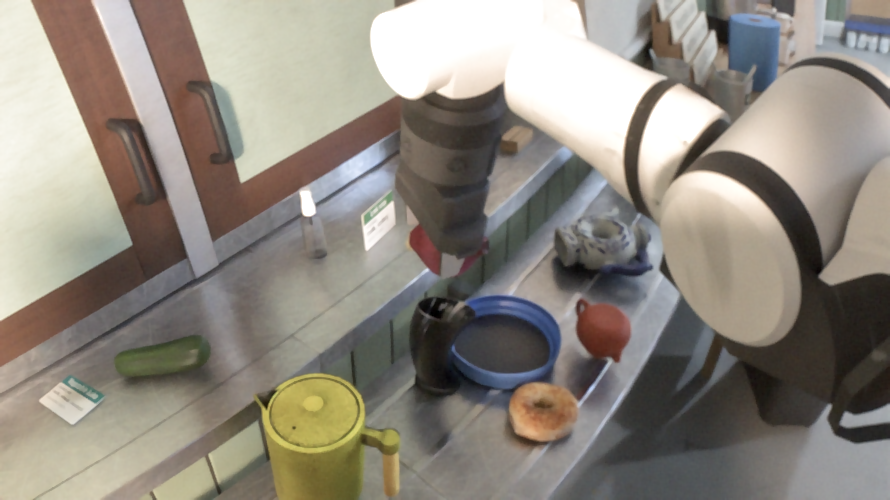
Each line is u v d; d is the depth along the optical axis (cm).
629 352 50.2
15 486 70.5
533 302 62.5
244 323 78.6
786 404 59.2
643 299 53.8
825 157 6.2
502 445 52.9
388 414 65.6
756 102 9.5
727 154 9.7
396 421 64.1
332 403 53.9
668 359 103.3
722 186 9.6
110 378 81.4
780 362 8.6
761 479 60.0
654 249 58.4
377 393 69.3
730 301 10.6
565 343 57.9
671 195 12.5
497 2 26.2
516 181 74.9
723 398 81.9
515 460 50.4
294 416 54.9
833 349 5.9
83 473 67.7
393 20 29.0
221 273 91.9
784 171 7.4
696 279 12.4
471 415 58.3
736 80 60.8
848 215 5.6
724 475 69.4
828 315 6.0
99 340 90.8
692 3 83.1
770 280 8.2
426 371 63.4
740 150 9.2
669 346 105.6
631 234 57.9
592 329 50.1
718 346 83.5
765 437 65.0
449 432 58.2
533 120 23.8
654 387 101.1
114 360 78.6
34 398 84.9
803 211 6.8
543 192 86.1
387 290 70.2
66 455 71.6
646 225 62.7
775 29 52.4
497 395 58.5
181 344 72.6
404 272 71.4
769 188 7.8
